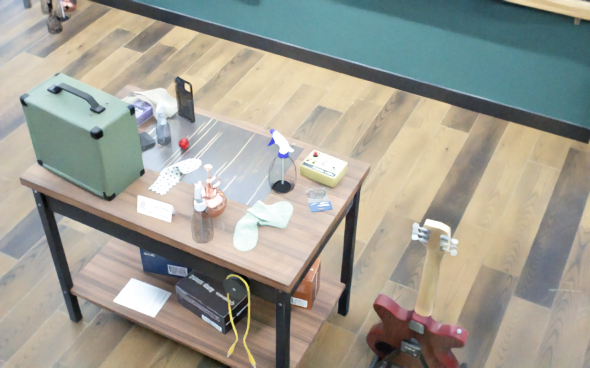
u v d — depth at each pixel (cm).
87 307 305.5
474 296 309.9
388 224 340.5
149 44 452.4
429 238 200.9
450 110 403.9
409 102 409.2
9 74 428.7
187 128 267.9
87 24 469.4
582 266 322.0
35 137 241.8
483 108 399.2
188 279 278.3
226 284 227.8
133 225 233.9
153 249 242.8
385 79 417.7
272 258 222.4
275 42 438.7
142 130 267.2
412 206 349.2
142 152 258.1
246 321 276.6
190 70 431.9
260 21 436.4
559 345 292.0
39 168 252.1
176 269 288.9
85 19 473.9
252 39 445.6
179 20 464.0
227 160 255.0
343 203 239.7
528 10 356.6
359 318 301.5
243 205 239.0
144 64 436.4
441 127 393.0
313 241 227.4
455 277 317.4
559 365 285.3
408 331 246.9
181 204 239.3
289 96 413.2
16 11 481.2
